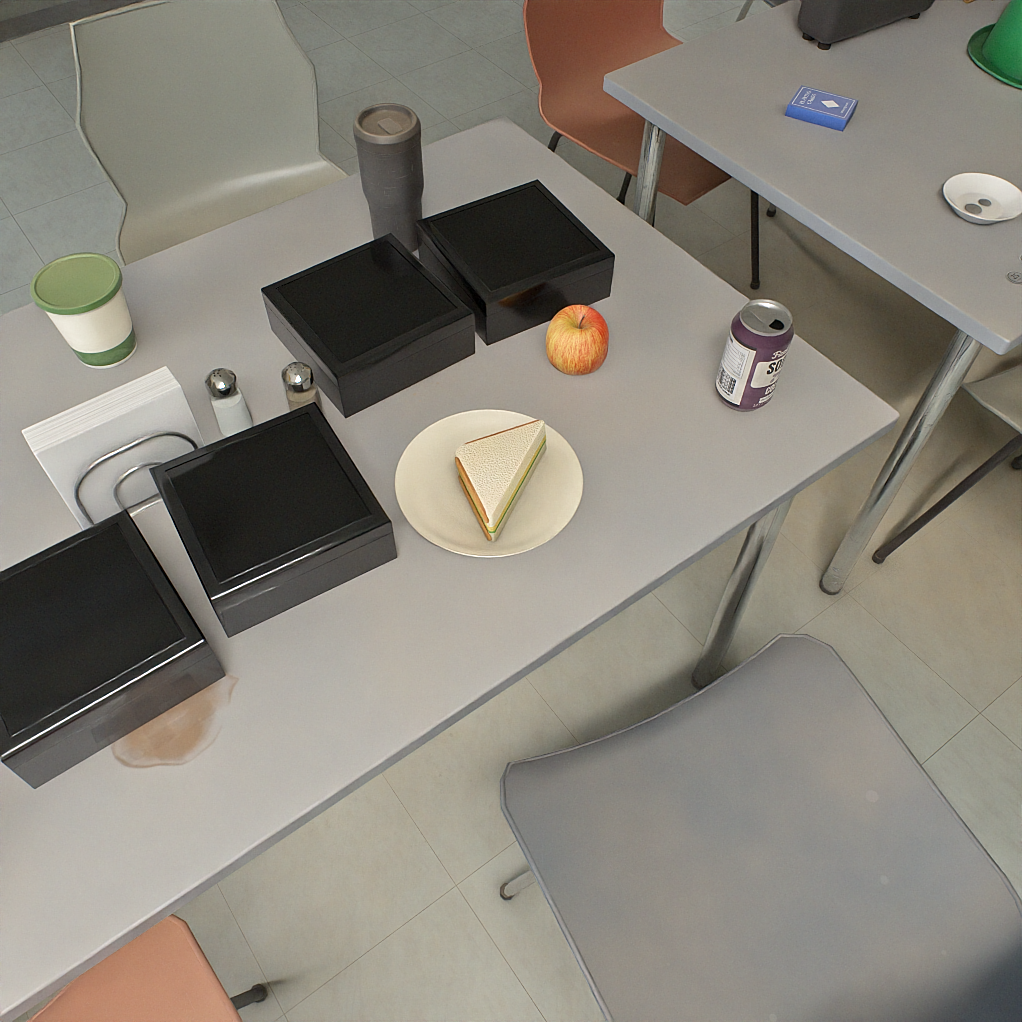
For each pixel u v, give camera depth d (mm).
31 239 2390
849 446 1011
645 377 1074
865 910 986
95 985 936
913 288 1186
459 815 1494
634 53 2014
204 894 1421
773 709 1113
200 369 1082
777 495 970
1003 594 1744
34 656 777
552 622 878
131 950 950
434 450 994
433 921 1398
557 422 1032
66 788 782
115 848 752
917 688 1628
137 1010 916
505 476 913
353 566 887
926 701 1613
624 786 1060
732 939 970
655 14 2003
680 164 1798
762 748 1088
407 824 1486
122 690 761
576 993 1339
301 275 1073
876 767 1063
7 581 822
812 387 1064
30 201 2488
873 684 1633
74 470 879
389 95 2810
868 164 1332
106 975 940
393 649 861
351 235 1234
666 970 943
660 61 1507
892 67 1495
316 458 908
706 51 1527
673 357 1094
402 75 2880
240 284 1174
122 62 1514
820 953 963
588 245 1107
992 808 1501
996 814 1495
